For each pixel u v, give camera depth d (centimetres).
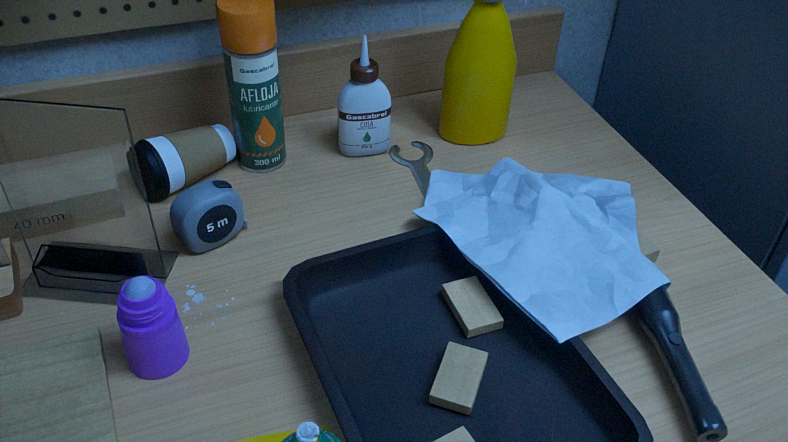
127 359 61.8
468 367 62.2
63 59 80.5
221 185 71.7
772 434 60.1
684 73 93.9
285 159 85.6
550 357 64.8
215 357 64.1
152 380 62.0
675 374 61.7
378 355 64.7
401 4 91.4
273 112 79.8
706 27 88.6
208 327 66.6
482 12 79.7
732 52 85.6
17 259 71.4
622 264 69.0
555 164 87.2
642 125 104.1
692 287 72.5
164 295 59.0
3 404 58.4
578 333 63.0
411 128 91.9
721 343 67.2
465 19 80.9
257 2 73.3
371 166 85.7
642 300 66.9
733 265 75.1
